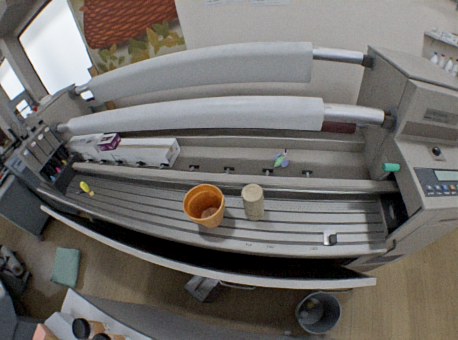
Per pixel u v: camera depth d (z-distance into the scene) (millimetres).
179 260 810
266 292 1246
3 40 1156
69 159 958
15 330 455
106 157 994
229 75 818
